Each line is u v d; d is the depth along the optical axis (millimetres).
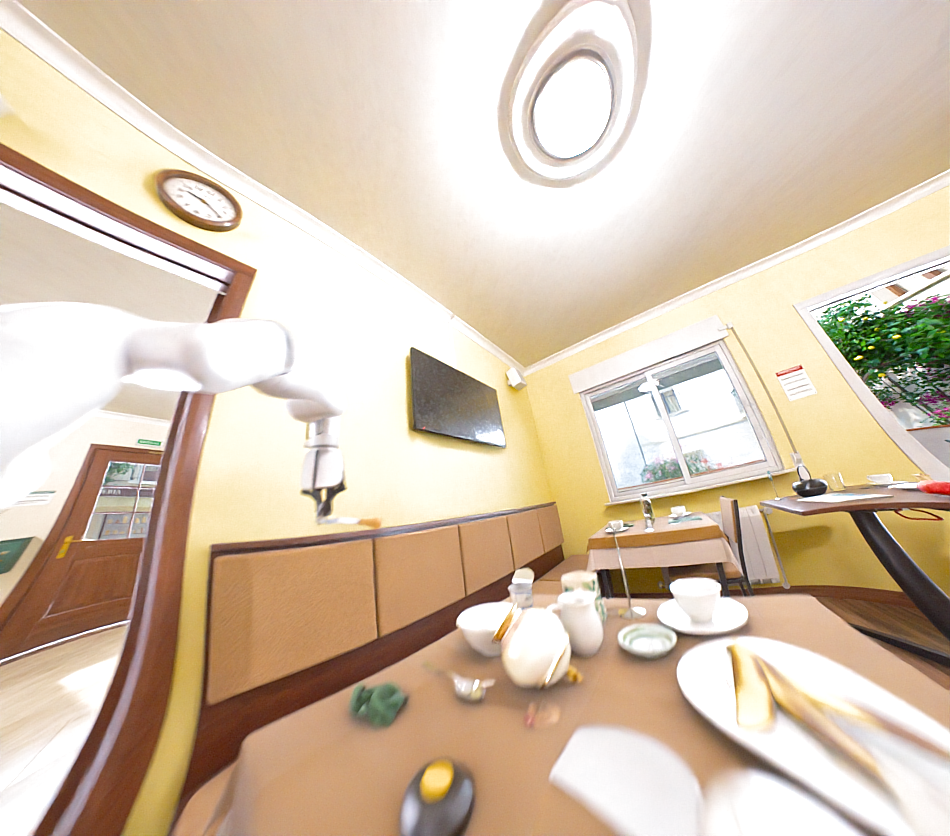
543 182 1215
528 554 1838
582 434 2595
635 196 1289
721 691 225
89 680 1336
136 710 424
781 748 166
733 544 1559
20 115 558
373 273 1573
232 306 858
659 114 900
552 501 2664
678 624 387
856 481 1235
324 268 1278
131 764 406
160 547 540
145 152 719
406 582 1023
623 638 386
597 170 1156
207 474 685
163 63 654
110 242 656
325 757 225
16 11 599
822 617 299
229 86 702
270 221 1082
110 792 390
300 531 848
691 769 170
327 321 1205
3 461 138
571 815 156
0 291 1186
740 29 716
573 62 737
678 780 163
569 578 573
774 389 1618
